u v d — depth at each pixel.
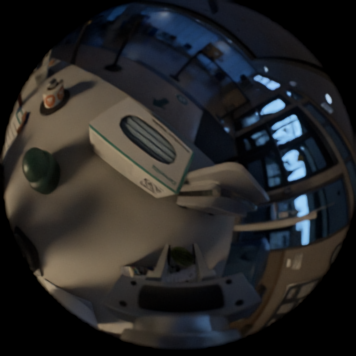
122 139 0.150
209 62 4.565
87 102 0.189
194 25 2.252
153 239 0.211
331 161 0.477
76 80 0.159
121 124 0.163
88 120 0.188
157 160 0.187
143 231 0.205
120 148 0.145
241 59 3.607
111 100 0.237
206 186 0.200
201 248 0.276
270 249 0.907
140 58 1.604
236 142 2.904
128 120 0.172
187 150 0.228
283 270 0.524
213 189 0.184
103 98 0.221
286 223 0.486
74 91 0.159
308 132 1.038
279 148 1.633
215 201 0.187
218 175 0.169
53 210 0.101
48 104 0.091
